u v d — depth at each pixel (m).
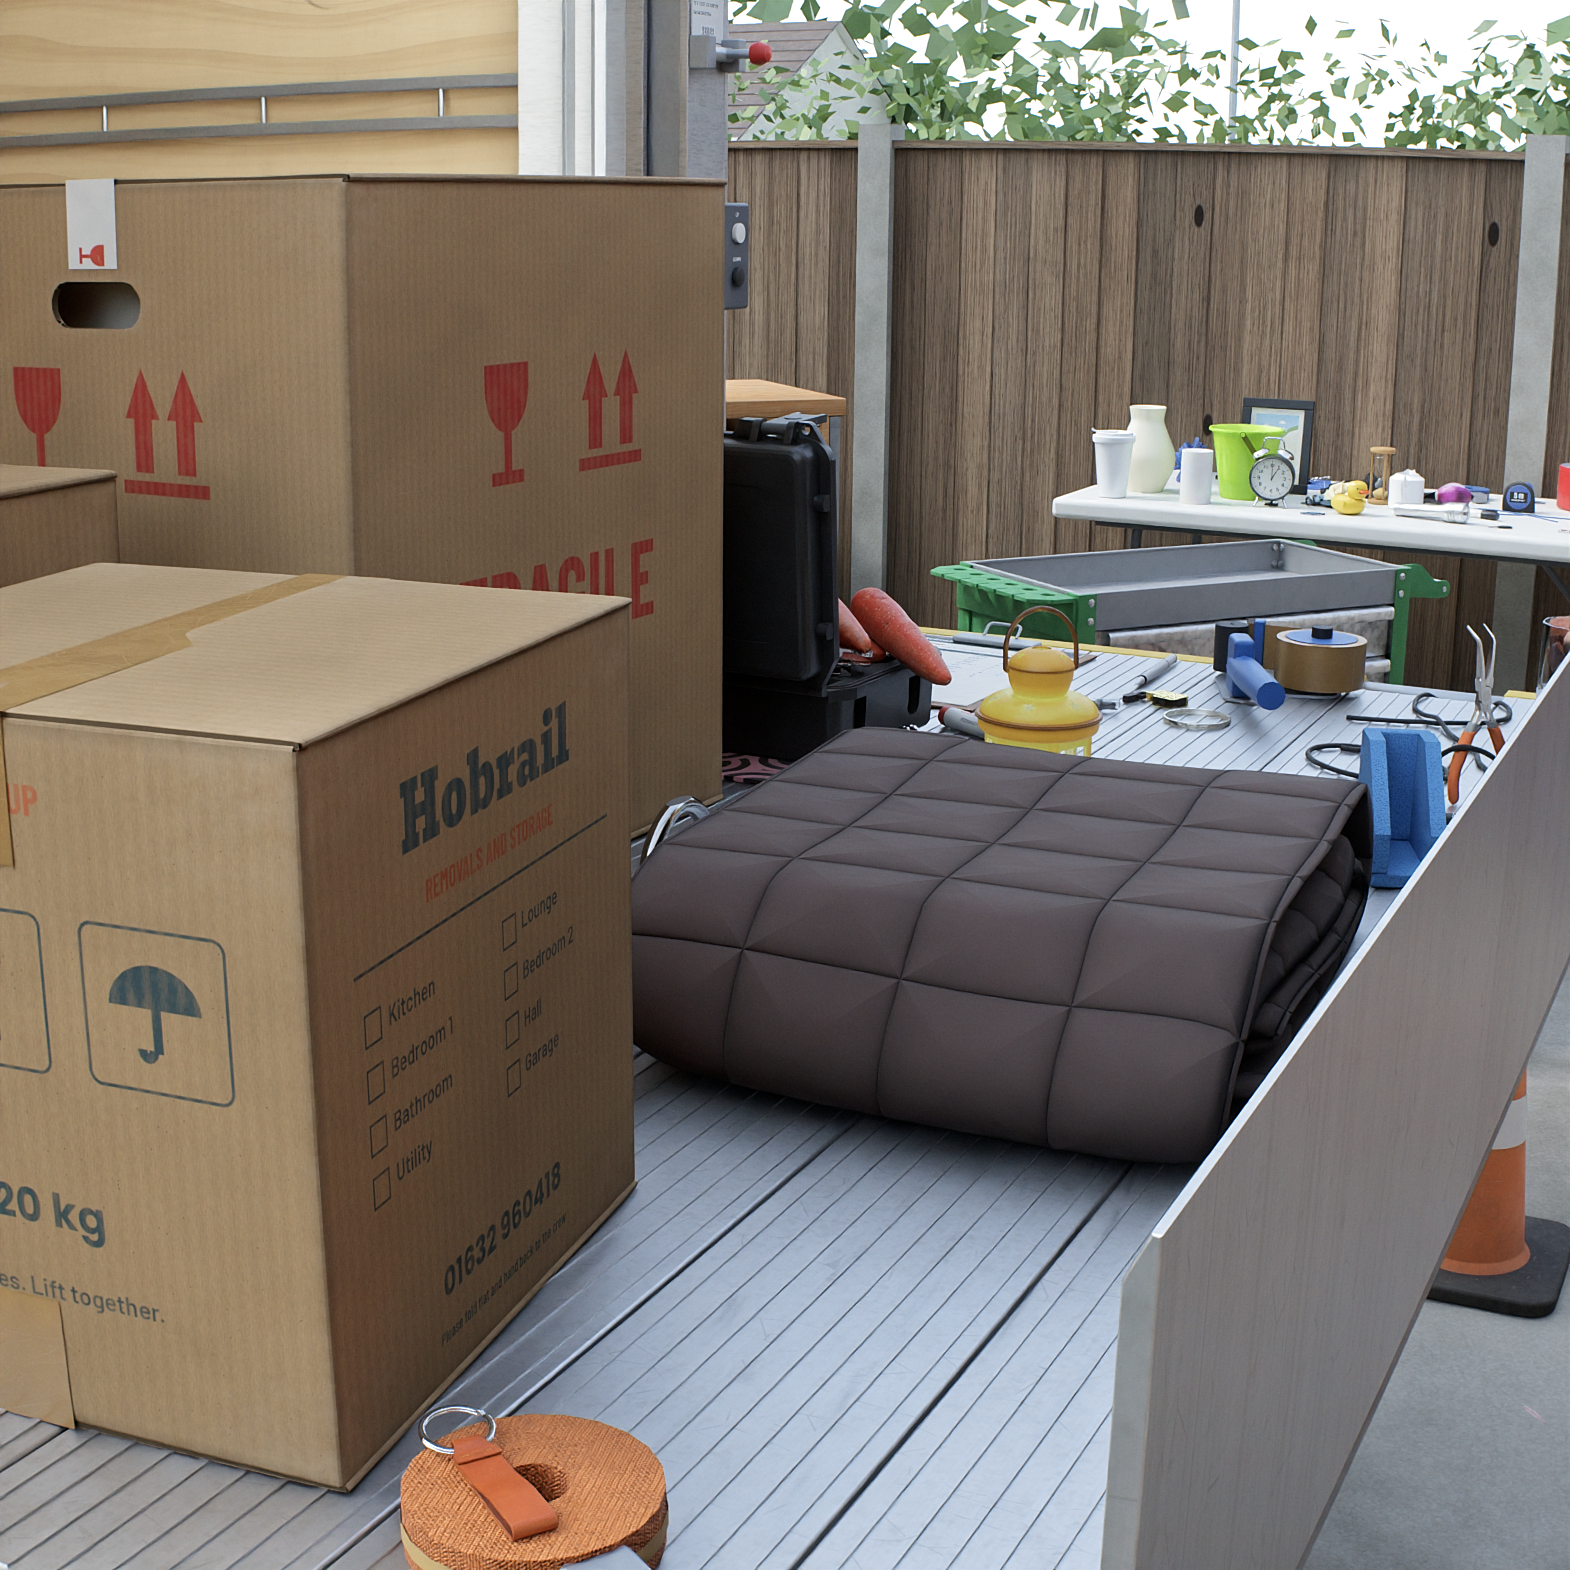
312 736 0.757
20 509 1.231
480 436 1.466
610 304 1.576
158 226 1.393
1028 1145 1.159
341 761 0.779
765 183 5.762
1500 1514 2.287
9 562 1.228
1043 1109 1.120
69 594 1.025
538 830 0.951
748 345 5.895
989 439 5.644
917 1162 1.137
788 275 5.791
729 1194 1.098
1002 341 5.566
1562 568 5.059
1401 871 1.600
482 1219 0.928
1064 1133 1.121
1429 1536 2.251
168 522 1.444
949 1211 1.082
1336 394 5.211
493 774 0.902
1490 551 4.371
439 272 1.402
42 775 0.787
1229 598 3.508
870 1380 0.920
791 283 5.792
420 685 0.836
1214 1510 0.634
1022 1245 1.046
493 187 1.438
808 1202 1.091
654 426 1.650
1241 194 5.202
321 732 0.763
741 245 2.639
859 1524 0.817
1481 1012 1.047
